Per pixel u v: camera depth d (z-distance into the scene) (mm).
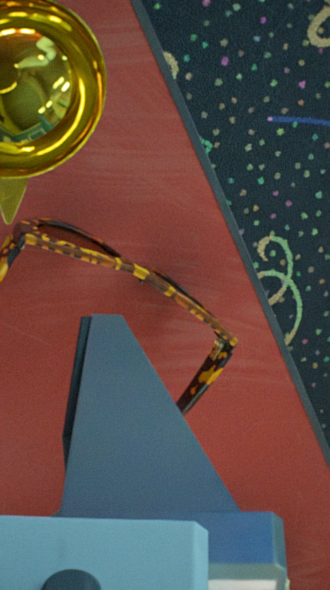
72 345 609
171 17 1319
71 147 497
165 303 621
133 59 554
